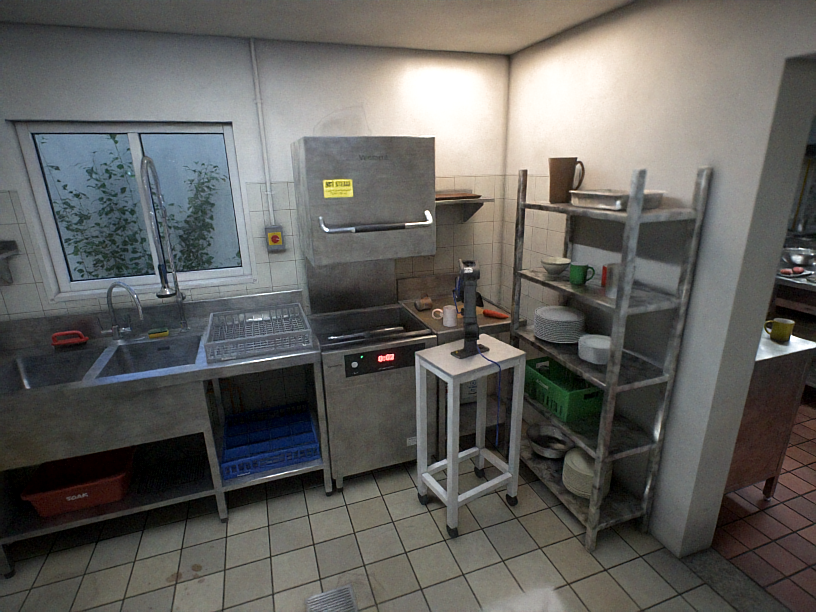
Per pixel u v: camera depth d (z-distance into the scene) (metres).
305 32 2.216
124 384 1.907
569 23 2.171
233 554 2.106
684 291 1.790
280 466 2.365
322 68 2.447
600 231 2.238
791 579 1.916
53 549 2.157
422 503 2.377
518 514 2.305
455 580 1.948
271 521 2.297
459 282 2.182
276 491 2.510
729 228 1.631
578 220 2.379
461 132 2.816
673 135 1.797
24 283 2.267
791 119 1.486
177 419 2.032
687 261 1.760
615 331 1.743
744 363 1.782
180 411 2.026
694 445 1.880
